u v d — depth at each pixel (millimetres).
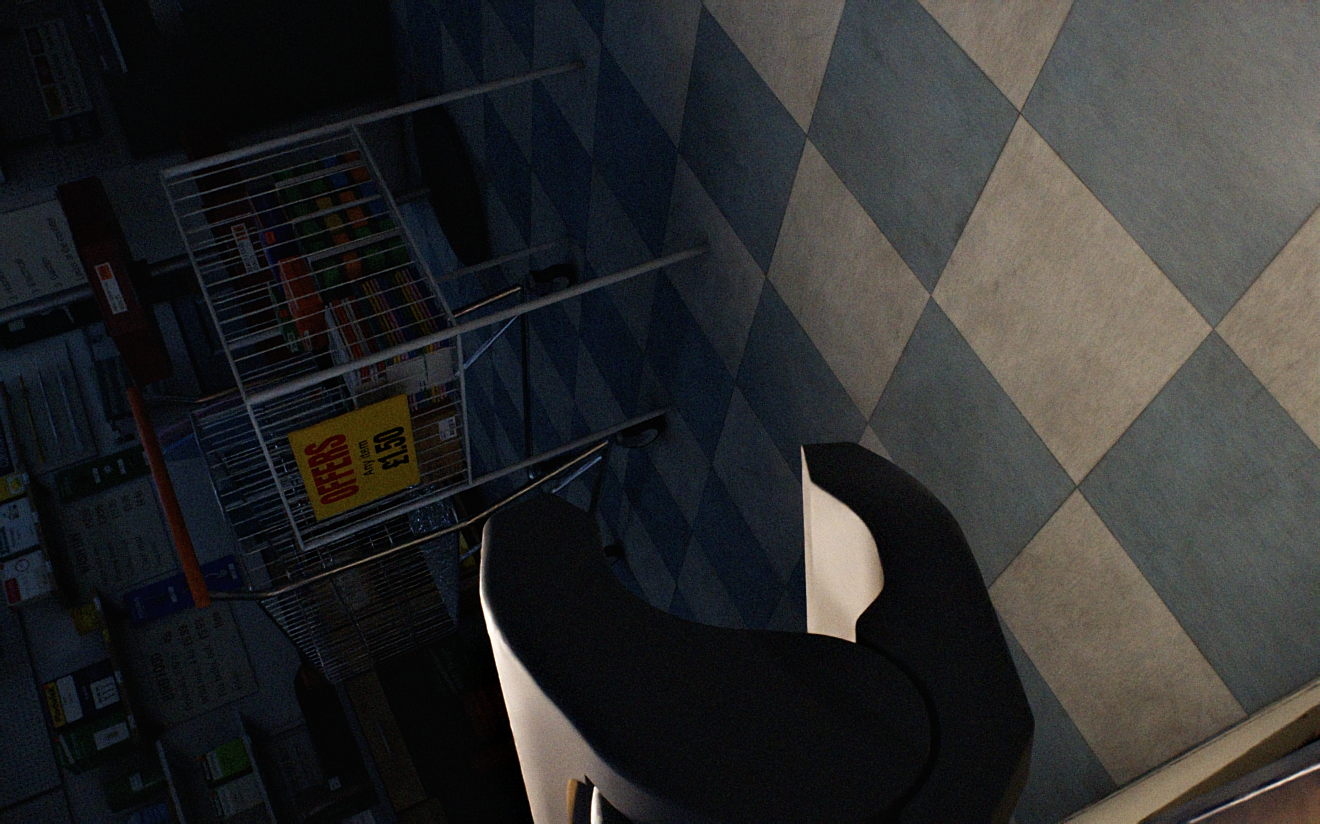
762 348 1856
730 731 166
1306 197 863
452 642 4792
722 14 1583
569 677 179
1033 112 1102
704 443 2251
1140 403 1111
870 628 183
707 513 2381
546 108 2393
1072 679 1384
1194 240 978
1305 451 948
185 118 3350
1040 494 1314
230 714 4701
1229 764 684
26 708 4584
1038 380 1244
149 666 4757
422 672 4904
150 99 3236
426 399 1861
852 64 1347
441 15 2867
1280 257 904
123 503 5144
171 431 5089
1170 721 1239
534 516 235
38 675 4682
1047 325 1198
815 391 1740
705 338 2057
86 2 3283
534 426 3544
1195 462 1071
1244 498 1030
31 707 4589
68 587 4821
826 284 1593
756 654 180
